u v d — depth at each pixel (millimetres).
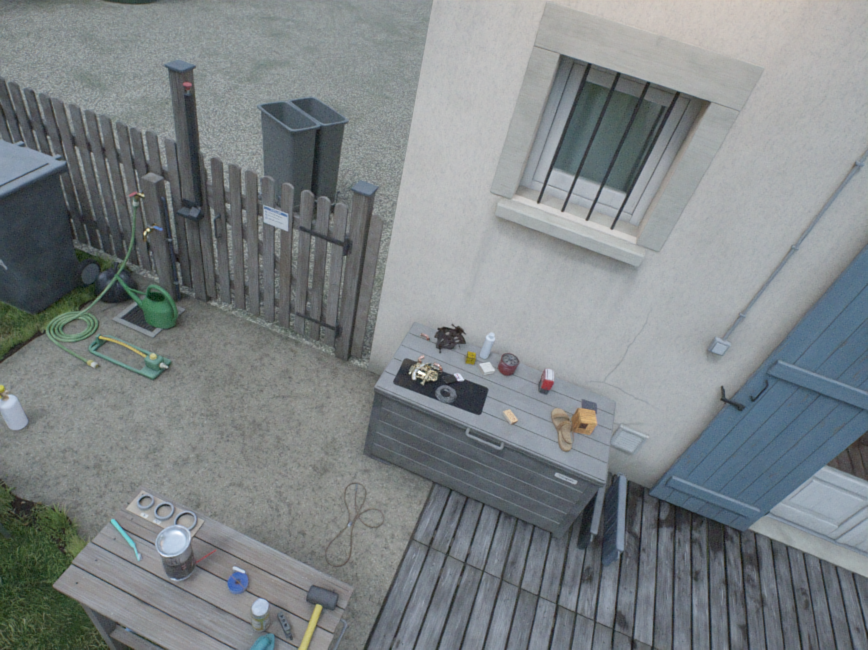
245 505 2808
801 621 2899
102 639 2267
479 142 2446
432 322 3192
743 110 2014
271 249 3286
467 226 2726
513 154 2418
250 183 3039
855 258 2118
